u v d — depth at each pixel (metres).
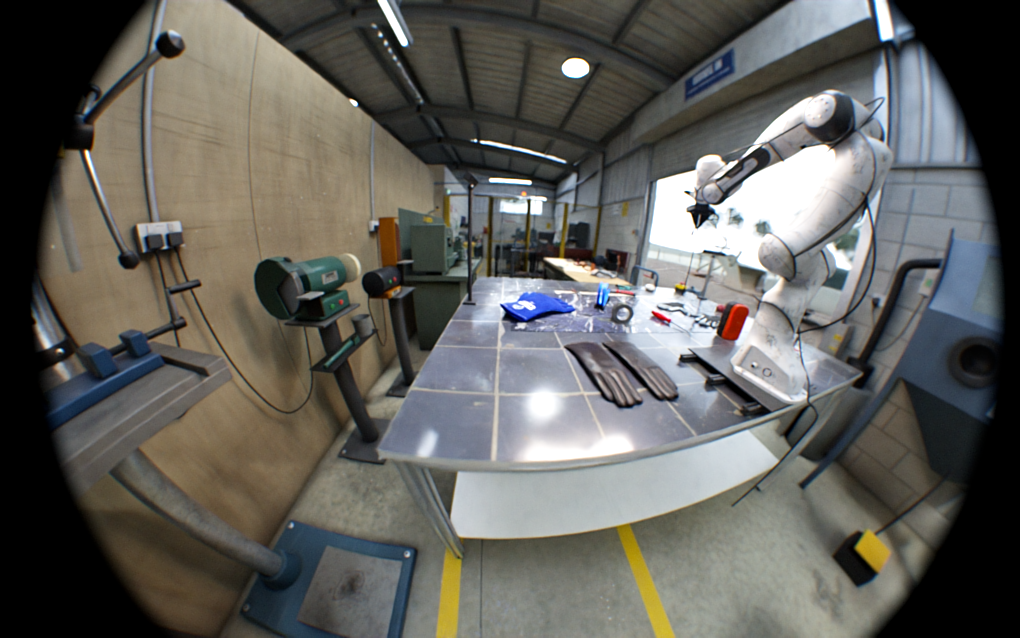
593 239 5.360
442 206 4.501
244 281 0.518
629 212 3.681
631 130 3.268
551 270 2.855
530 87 2.962
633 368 0.479
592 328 0.736
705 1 0.755
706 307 1.117
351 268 0.887
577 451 0.289
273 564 0.289
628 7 1.125
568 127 4.108
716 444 0.840
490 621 0.378
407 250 1.777
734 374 0.423
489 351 0.560
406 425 0.311
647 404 0.383
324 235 0.943
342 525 0.586
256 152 0.460
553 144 4.897
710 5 0.768
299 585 0.308
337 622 0.255
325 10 1.059
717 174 0.533
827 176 0.203
